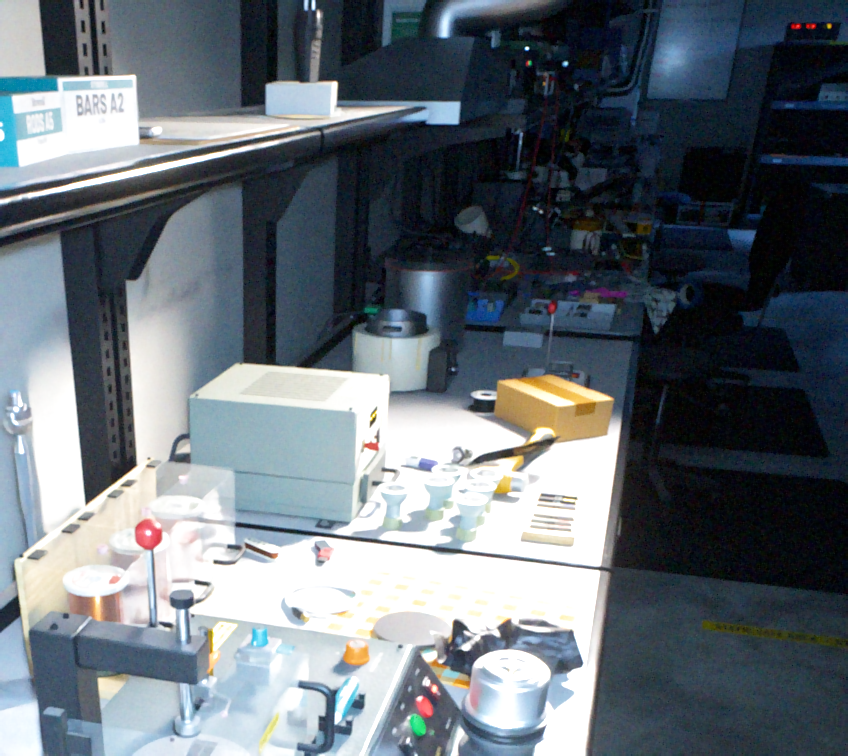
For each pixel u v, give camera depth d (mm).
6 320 1561
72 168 857
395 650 1128
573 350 2692
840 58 9854
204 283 2256
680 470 4283
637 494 4048
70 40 1363
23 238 862
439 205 4169
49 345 1689
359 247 2950
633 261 3865
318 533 1663
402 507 1753
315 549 1603
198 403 1662
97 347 1560
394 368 2304
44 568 1231
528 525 1647
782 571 3442
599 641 1354
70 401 1784
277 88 1613
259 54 2003
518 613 1410
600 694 2783
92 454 1651
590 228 3827
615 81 6963
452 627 1318
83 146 997
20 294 1585
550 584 1497
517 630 1241
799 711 2711
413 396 2327
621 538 3677
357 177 2759
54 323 1693
